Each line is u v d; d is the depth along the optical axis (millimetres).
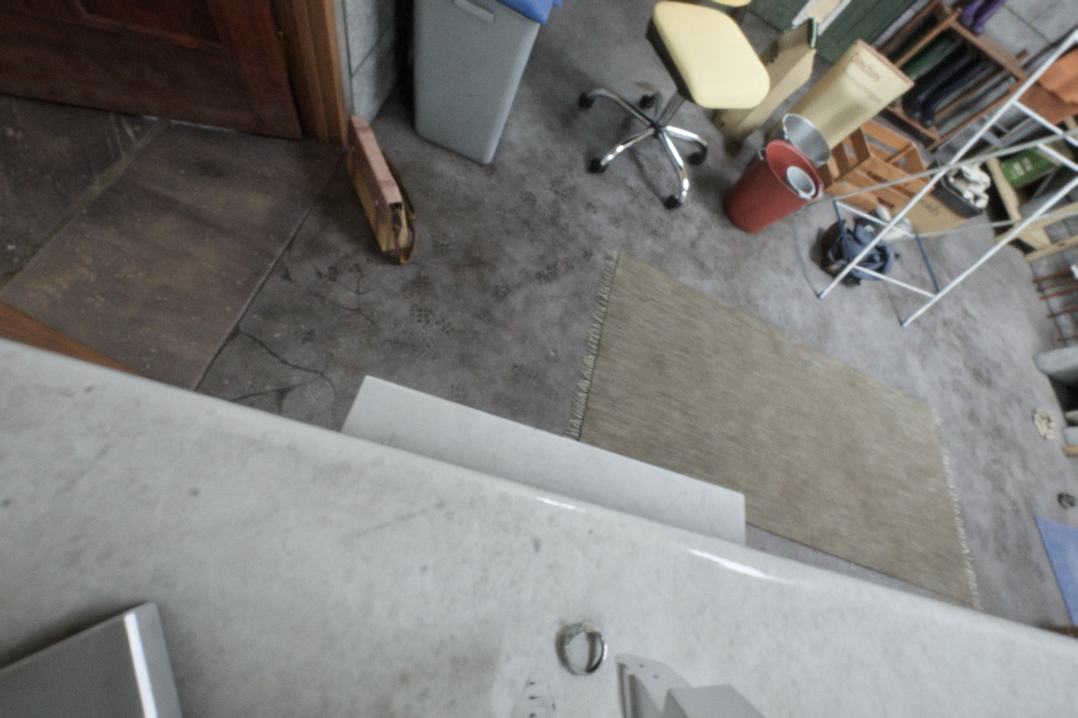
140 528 140
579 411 1173
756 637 205
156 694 119
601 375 1239
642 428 1220
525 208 1388
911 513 1496
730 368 1438
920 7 2516
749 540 1214
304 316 1001
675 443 1242
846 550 1324
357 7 948
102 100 982
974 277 2458
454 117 1238
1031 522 1745
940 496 1589
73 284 860
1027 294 2648
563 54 1802
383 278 1111
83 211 916
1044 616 1552
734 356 1467
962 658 247
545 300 1275
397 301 1101
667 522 236
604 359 1265
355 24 967
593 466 232
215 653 136
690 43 1248
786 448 1393
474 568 172
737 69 1295
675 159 1575
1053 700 261
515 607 172
